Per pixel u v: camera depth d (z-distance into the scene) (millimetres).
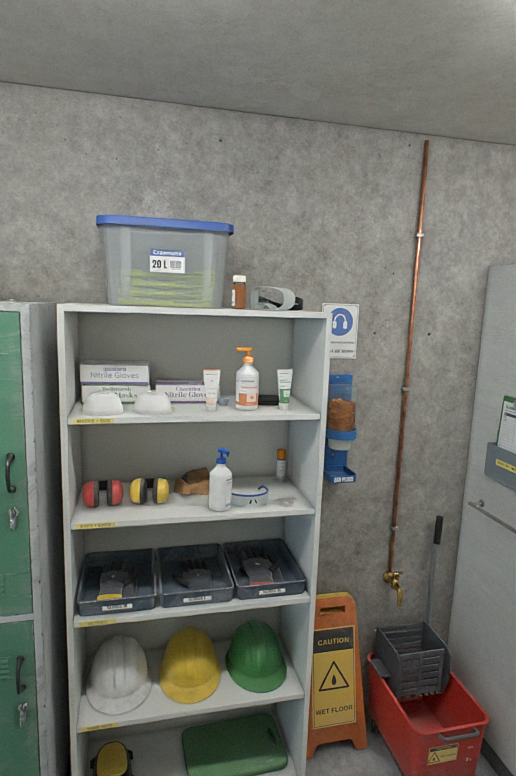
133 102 1643
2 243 1626
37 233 1645
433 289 2003
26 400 1299
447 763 1853
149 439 1834
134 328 1755
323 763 2032
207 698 1739
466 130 1823
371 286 1941
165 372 1806
